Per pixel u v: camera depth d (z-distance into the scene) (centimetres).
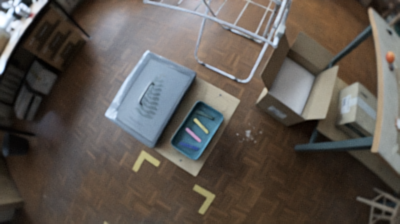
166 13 138.6
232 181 101.7
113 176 107.7
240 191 99.7
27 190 108.2
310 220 88.2
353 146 46.0
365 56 114.3
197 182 103.3
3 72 64.2
